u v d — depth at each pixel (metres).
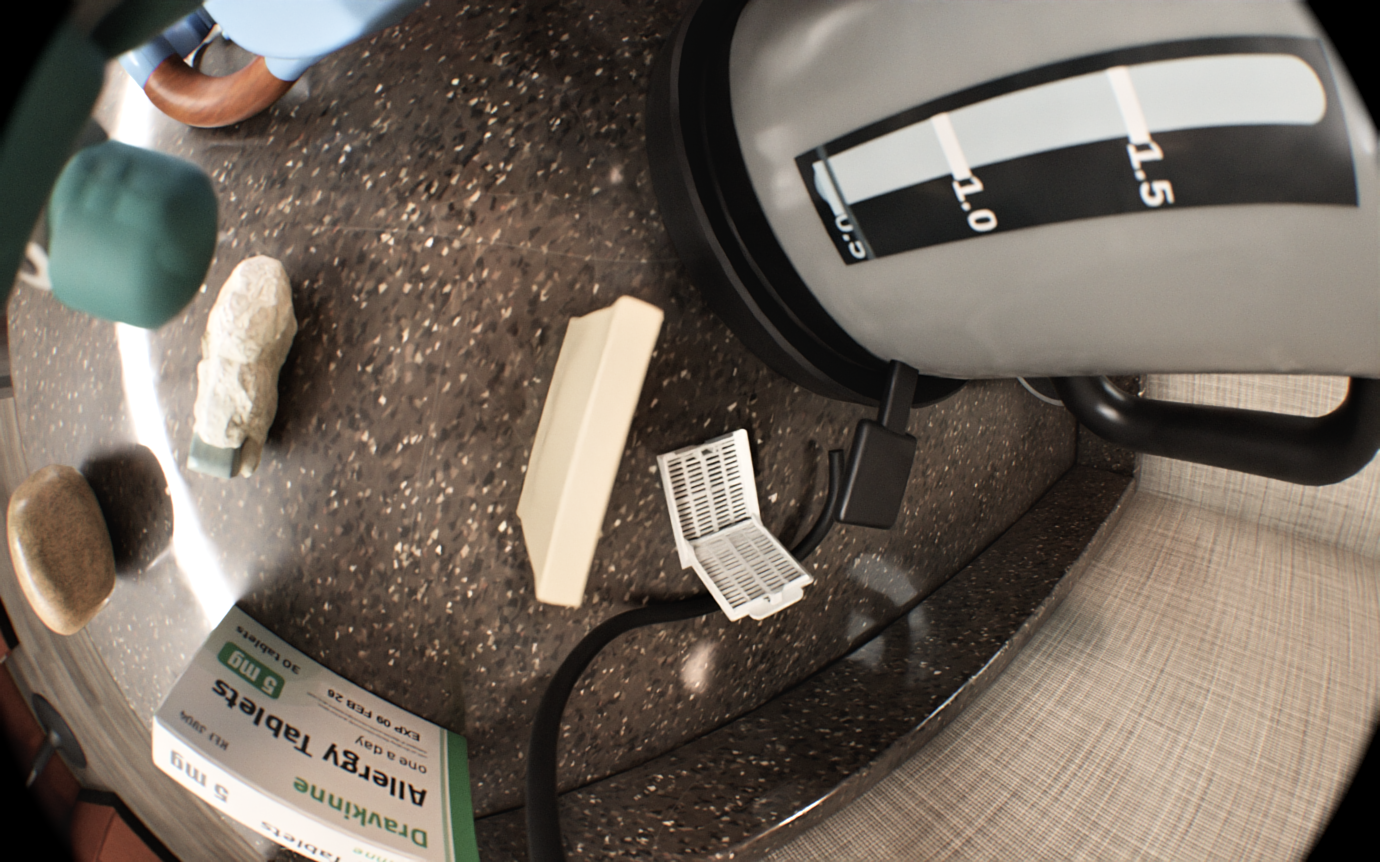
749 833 0.120
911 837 0.113
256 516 0.096
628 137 0.125
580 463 0.083
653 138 0.120
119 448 0.069
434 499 0.120
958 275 0.082
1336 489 0.074
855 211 0.088
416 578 0.120
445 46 0.097
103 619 0.063
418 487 0.117
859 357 0.139
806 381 0.148
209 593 0.089
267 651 0.092
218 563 0.091
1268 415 0.071
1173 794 0.066
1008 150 0.055
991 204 0.064
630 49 0.120
